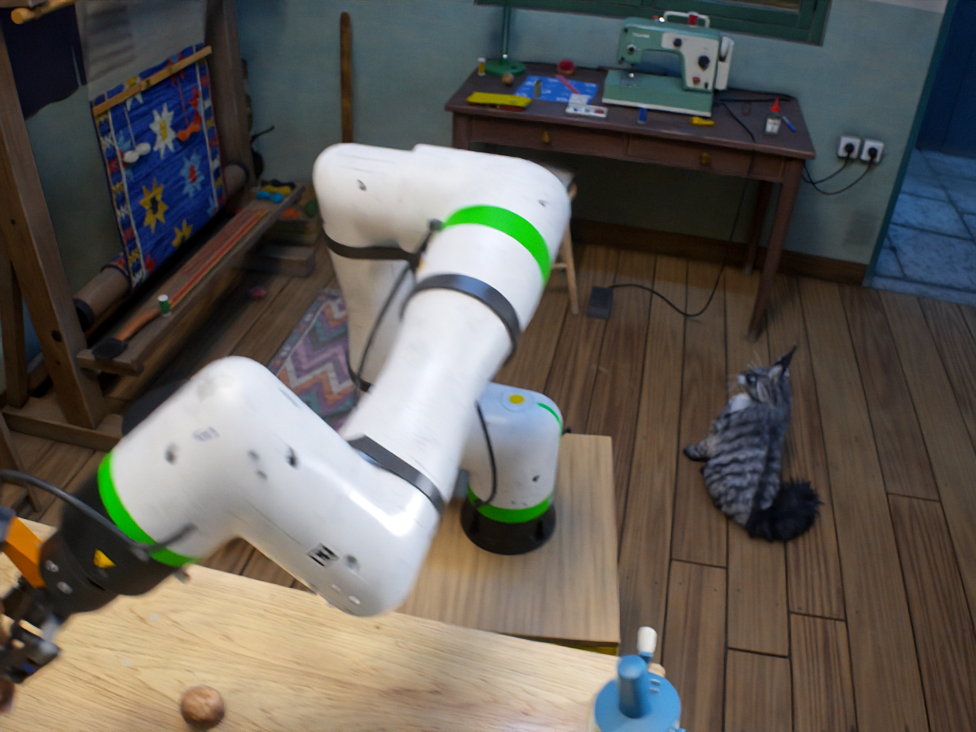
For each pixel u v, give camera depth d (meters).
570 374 2.709
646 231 3.349
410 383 0.681
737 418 2.192
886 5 2.604
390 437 0.638
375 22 3.060
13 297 2.060
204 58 2.434
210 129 2.561
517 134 2.642
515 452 1.150
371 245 0.940
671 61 2.909
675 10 2.842
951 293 3.278
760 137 2.443
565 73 2.913
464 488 1.379
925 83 2.729
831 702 1.752
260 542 0.566
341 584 0.588
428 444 0.648
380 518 0.590
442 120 3.254
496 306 0.744
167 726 0.842
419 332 0.724
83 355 2.140
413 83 3.182
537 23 2.933
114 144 2.083
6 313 2.100
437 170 0.860
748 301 3.129
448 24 3.006
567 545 1.286
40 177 2.357
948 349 2.926
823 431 2.519
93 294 2.165
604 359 2.784
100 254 2.736
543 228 0.827
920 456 2.435
